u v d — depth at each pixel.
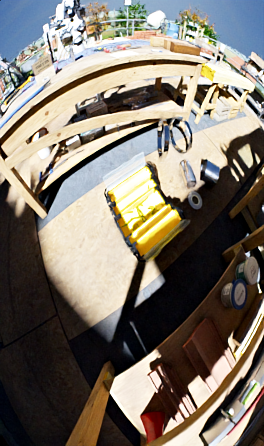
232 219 1.206
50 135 0.687
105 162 1.363
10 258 0.993
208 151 1.481
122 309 0.950
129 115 0.973
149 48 0.717
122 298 0.967
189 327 0.645
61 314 0.896
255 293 0.683
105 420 0.610
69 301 0.935
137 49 0.683
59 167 1.072
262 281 0.964
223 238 1.140
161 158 1.273
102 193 1.234
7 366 0.607
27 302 0.887
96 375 0.767
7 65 1.218
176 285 1.013
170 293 0.994
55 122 1.644
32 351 0.746
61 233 1.105
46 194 1.239
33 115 0.541
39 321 0.851
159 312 0.946
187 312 0.945
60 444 0.389
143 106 1.378
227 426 0.081
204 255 1.089
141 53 0.629
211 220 1.182
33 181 1.030
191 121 1.683
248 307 0.656
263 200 1.019
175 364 0.578
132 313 0.943
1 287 0.883
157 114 1.118
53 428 0.469
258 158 1.602
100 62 0.550
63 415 0.567
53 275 0.988
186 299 0.978
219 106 1.591
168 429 0.414
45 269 1.007
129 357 0.834
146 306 0.962
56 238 1.089
